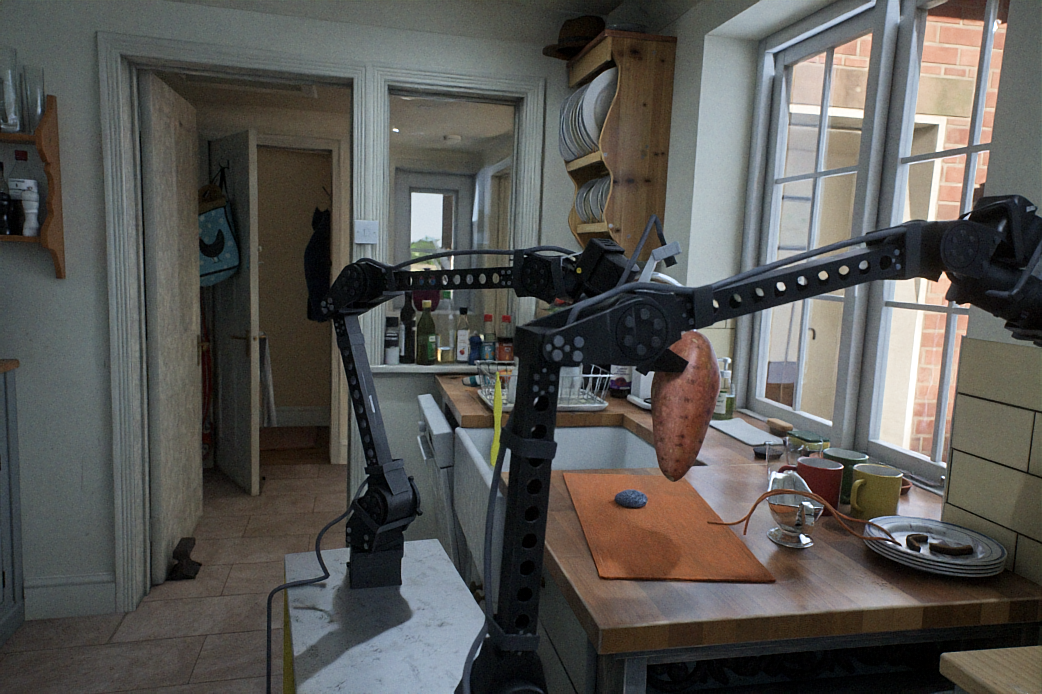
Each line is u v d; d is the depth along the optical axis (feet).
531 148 9.367
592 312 2.369
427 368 9.357
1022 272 2.779
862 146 6.031
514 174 9.684
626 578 3.626
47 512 8.708
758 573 3.735
